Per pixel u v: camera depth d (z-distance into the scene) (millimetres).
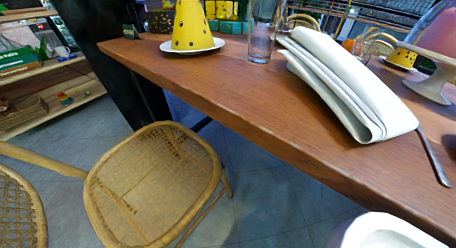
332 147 118
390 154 113
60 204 601
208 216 664
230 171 868
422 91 243
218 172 397
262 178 840
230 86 186
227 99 164
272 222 652
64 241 490
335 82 151
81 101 1083
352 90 136
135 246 248
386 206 86
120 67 604
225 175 477
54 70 995
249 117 142
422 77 391
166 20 452
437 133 142
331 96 151
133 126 869
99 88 1262
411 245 65
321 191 774
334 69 156
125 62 302
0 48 1694
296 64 185
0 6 1671
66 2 359
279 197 752
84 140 945
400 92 238
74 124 1066
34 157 231
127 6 461
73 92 1160
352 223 73
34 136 924
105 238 245
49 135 948
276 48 371
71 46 2584
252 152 982
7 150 191
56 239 489
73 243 492
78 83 1202
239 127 155
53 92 1053
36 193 198
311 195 757
